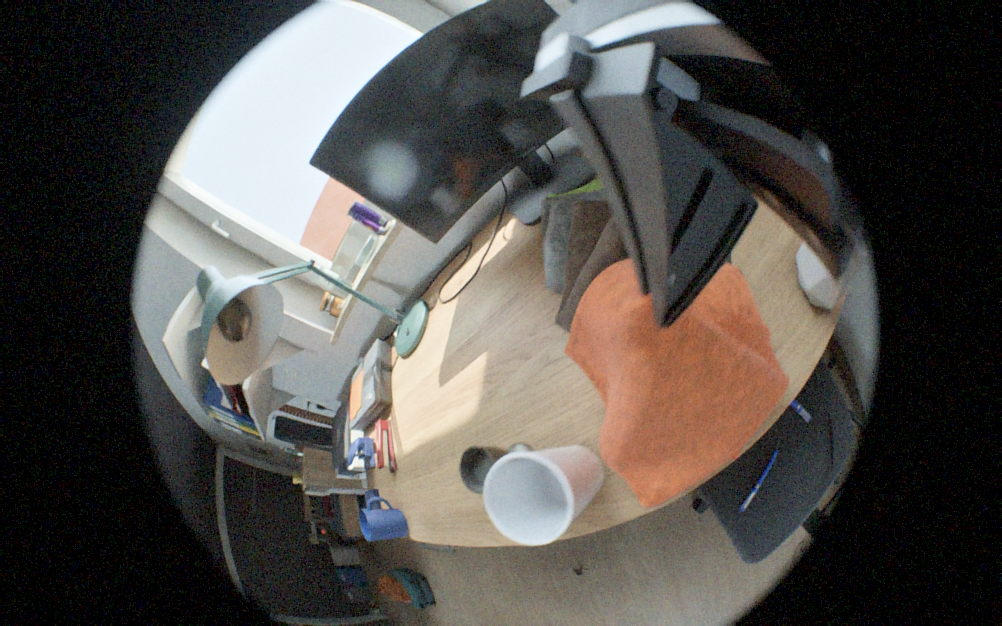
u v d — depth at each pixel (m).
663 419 0.109
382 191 0.295
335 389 0.875
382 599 0.968
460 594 0.700
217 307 0.078
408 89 0.172
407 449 0.402
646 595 0.255
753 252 0.127
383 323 0.703
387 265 0.557
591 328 0.186
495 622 0.456
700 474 0.100
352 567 1.359
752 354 0.076
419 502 0.321
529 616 0.429
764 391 0.070
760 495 0.109
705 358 0.084
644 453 0.138
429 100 0.201
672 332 0.088
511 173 0.475
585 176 0.337
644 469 0.143
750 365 0.074
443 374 0.407
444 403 0.375
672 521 0.430
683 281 0.062
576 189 0.324
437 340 0.464
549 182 0.402
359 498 1.798
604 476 0.175
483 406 0.315
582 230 0.222
